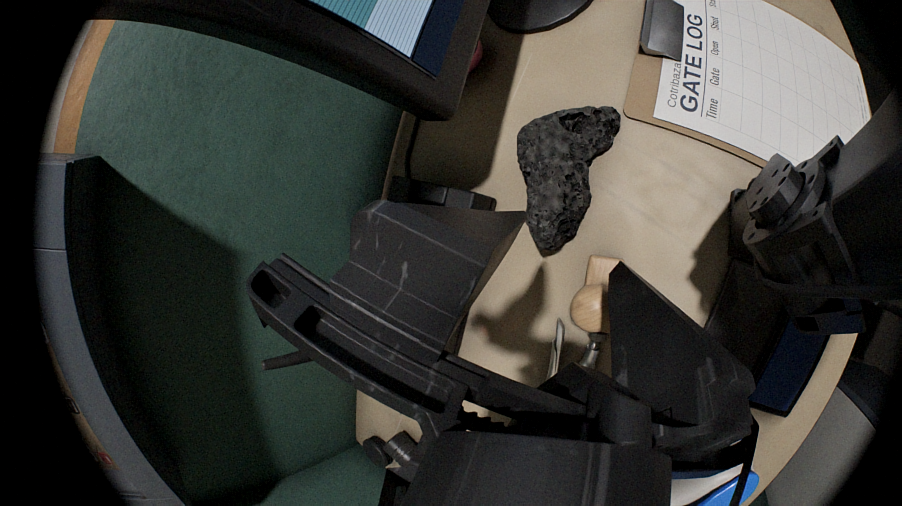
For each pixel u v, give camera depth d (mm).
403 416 339
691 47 162
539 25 238
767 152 133
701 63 159
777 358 113
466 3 141
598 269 203
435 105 153
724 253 161
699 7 147
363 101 294
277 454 260
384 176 358
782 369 107
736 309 149
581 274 226
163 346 132
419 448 54
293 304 53
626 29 198
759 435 110
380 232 52
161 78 92
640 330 87
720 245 163
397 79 124
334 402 360
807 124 101
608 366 207
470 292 53
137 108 80
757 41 118
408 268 55
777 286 68
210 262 185
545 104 245
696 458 51
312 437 323
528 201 209
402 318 54
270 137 214
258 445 232
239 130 183
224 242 196
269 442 250
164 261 138
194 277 169
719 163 163
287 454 277
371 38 102
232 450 191
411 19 114
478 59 261
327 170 283
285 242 259
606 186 216
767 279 78
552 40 240
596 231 220
